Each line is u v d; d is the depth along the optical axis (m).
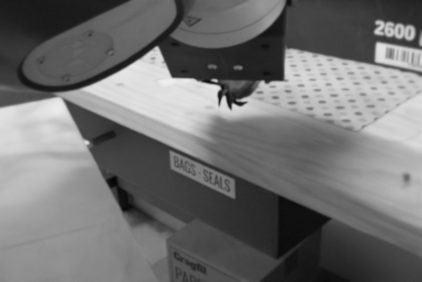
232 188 0.586
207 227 1.341
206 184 0.612
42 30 0.228
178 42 0.400
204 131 0.509
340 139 0.487
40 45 0.235
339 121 0.514
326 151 0.470
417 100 0.548
